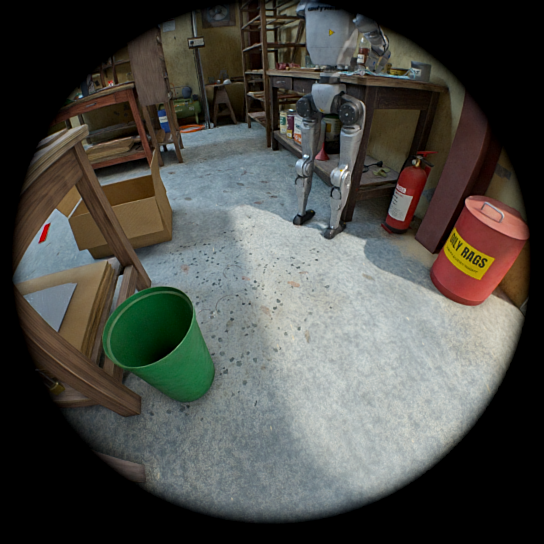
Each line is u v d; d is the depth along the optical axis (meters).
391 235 1.348
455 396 0.683
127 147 2.237
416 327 0.896
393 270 1.137
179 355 0.529
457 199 0.977
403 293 1.028
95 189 0.739
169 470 0.578
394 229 1.341
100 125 3.693
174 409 0.712
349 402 0.712
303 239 1.352
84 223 1.123
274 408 0.712
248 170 2.170
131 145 2.348
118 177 2.276
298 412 0.700
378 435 0.631
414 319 0.924
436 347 0.824
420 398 0.697
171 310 0.701
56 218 1.729
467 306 0.948
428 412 0.661
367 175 1.474
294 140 2.114
